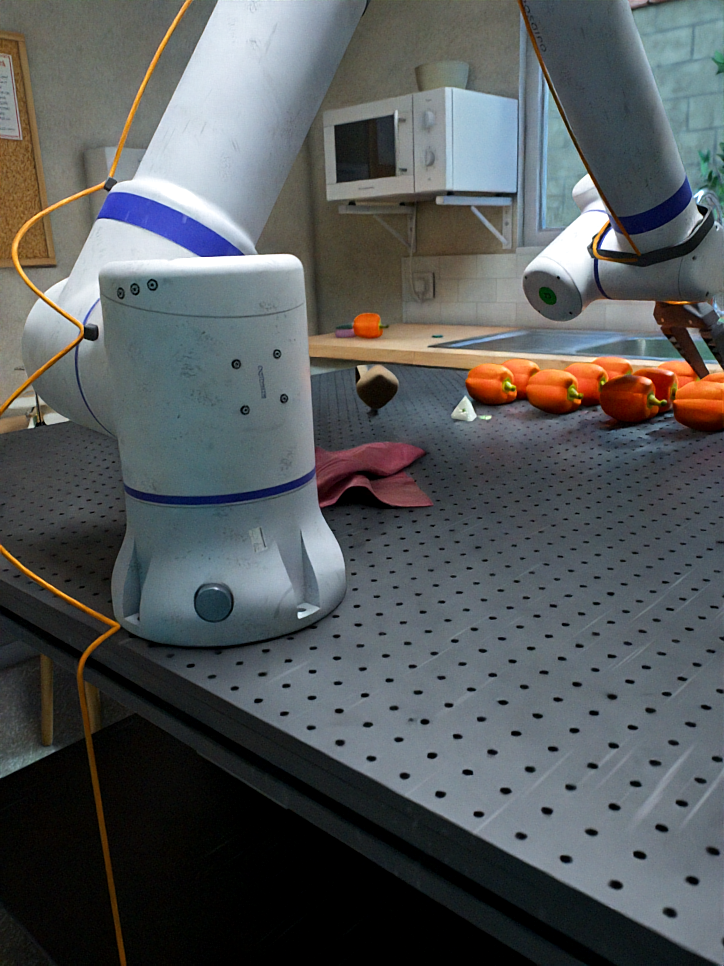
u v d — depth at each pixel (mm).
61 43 2287
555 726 500
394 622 648
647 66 881
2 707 2239
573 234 1131
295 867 1284
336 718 518
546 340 2211
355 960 1111
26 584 757
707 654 578
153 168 750
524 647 599
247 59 749
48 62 2269
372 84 2747
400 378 1867
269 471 617
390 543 823
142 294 570
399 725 508
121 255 722
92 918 1201
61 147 2334
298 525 647
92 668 708
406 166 2289
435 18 2529
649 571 726
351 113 2376
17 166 2242
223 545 615
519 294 2546
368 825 500
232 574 615
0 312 2283
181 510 610
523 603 673
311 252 3103
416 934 1149
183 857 1315
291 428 626
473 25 2448
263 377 597
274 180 789
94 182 2376
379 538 838
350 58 2784
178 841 1352
